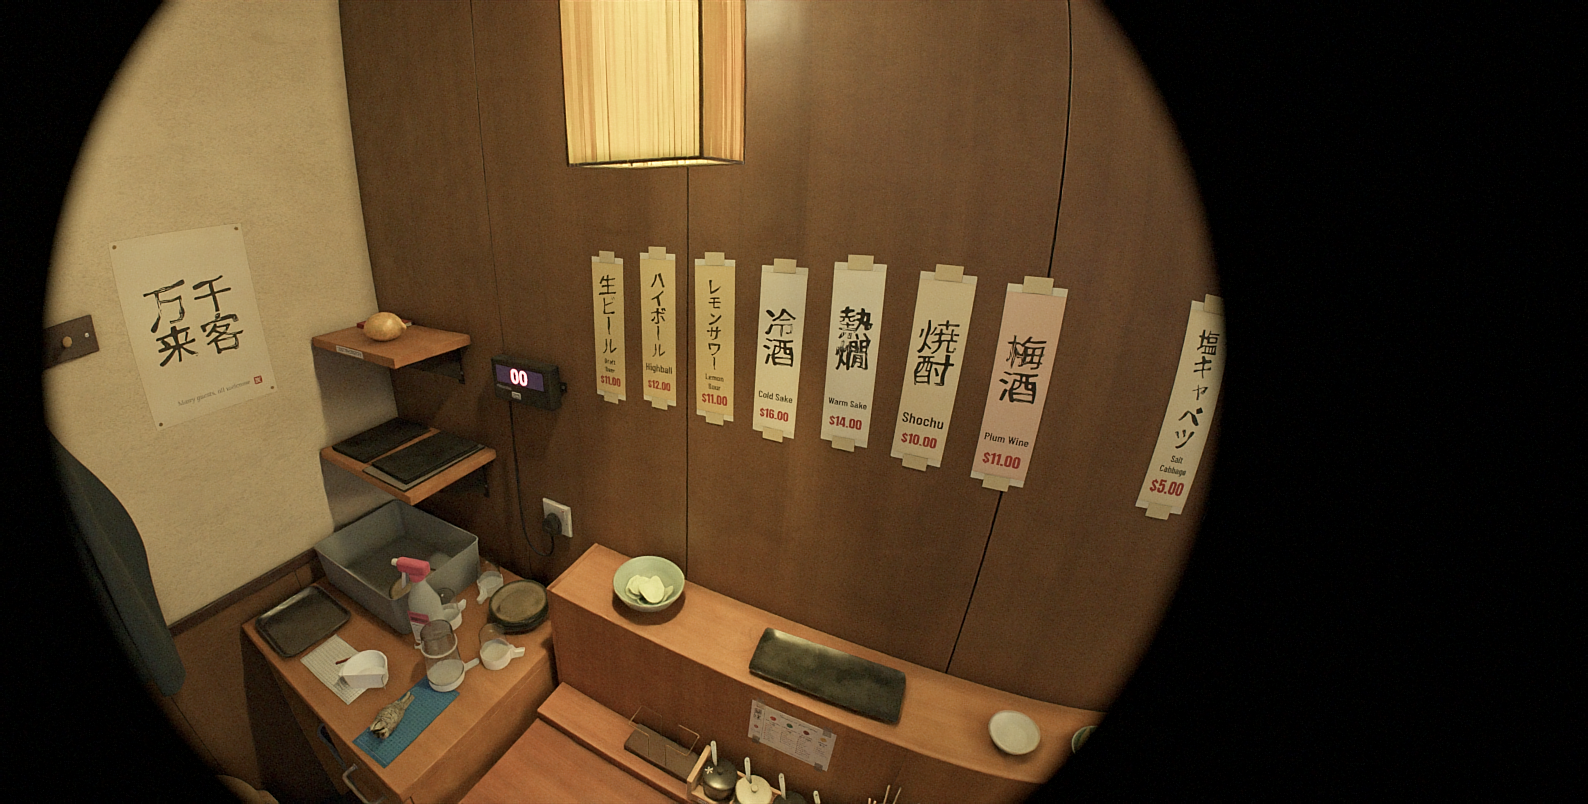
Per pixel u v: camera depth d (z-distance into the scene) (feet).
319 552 4.455
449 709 3.430
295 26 3.820
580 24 1.885
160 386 3.452
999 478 2.372
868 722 2.555
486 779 3.254
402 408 5.230
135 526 3.353
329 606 4.352
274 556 4.362
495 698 3.528
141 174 3.120
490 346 4.172
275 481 4.313
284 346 4.245
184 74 3.209
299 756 4.651
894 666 2.884
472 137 3.630
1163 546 1.987
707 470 3.333
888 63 2.148
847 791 2.684
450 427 4.833
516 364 3.879
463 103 3.586
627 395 3.523
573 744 3.524
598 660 3.592
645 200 3.019
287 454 4.383
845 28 2.196
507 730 3.646
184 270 3.493
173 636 3.577
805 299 2.669
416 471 4.071
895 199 2.304
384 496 5.310
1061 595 2.327
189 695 3.691
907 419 2.552
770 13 2.348
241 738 4.104
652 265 3.116
